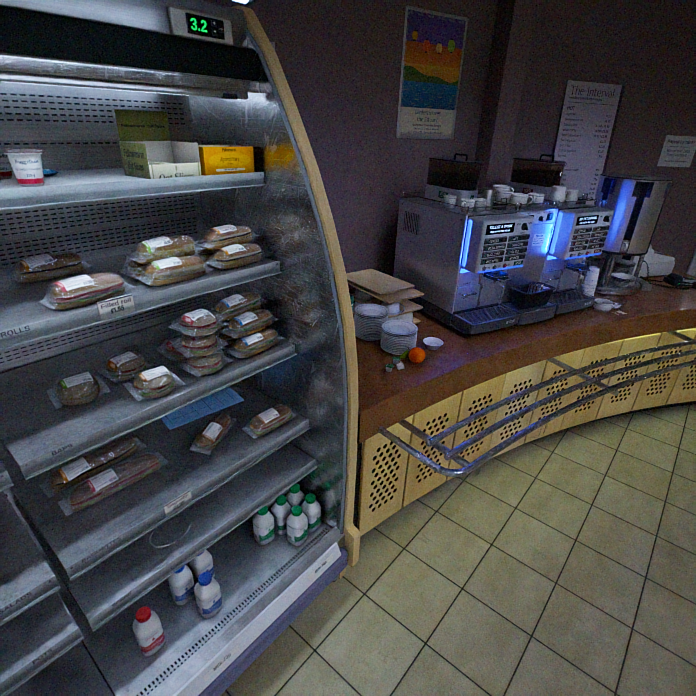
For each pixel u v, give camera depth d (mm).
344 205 2391
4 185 961
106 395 1219
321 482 1719
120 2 975
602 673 1583
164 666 1307
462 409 2091
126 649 1345
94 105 1273
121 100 1375
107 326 1512
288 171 1287
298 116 1242
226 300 1425
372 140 2329
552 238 2231
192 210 1679
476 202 1961
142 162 1120
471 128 2622
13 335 927
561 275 2407
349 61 2088
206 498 1495
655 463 2624
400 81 2276
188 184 1180
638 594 1864
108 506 1234
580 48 2685
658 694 1526
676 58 2899
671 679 1570
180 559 1296
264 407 1692
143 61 1040
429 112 2438
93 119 1283
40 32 886
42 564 1066
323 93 2075
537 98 2727
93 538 1138
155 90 1051
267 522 1663
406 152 2474
